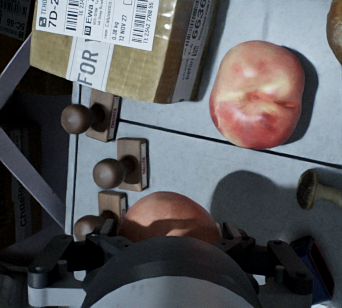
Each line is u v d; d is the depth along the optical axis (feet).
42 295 0.639
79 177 1.765
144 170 1.583
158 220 0.914
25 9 1.928
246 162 1.446
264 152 1.415
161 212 0.927
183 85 1.340
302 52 1.301
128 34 1.182
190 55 1.303
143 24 1.156
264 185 1.434
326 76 1.284
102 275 0.520
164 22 1.130
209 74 1.442
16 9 1.951
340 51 1.125
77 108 1.429
